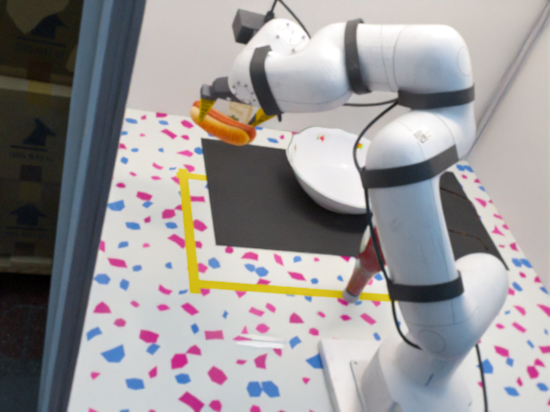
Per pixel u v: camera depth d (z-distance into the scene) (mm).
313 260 1182
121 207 1146
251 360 978
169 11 1258
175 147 1321
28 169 1557
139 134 1320
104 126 464
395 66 762
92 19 568
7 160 1532
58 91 1461
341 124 1497
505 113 1494
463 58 747
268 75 817
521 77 1456
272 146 1421
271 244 1180
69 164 754
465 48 755
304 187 1267
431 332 736
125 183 1196
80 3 1368
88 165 482
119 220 1121
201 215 1189
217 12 1276
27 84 1448
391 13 1341
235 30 990
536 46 1422
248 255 1145
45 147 1526
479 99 1519
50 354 608
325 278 1156
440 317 724
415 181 691
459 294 715
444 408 893
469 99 758
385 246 738
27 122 1477
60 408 671
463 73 748
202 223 1174
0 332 1702
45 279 1870
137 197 1177
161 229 1133
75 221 513
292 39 867
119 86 446
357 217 1312
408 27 770
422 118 733
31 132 1495
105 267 1034
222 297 1055
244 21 974
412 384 902
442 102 748
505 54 1452
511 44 1438
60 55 1434
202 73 1355
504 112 1498
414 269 718
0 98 1429
